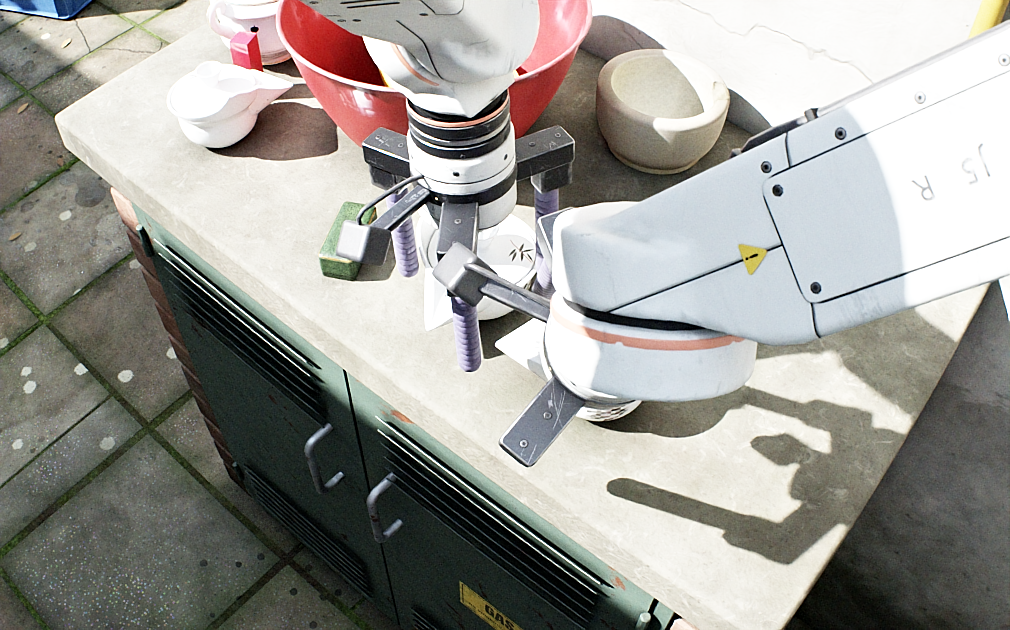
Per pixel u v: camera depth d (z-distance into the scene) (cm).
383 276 79.9
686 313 33.9
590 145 91.0
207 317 106.2
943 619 119.7
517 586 91.6
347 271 78.4
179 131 92.4
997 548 103.7
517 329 70.3
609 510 66.0
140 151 90.5
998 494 98.5
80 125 93.5
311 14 86.7
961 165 25.4
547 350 49.0
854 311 29.2
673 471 68.0
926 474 105.5
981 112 24.6
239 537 155.5
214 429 144.9
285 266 80.5
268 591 149.3
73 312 186.8
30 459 163.7
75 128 93.2
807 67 83.6
